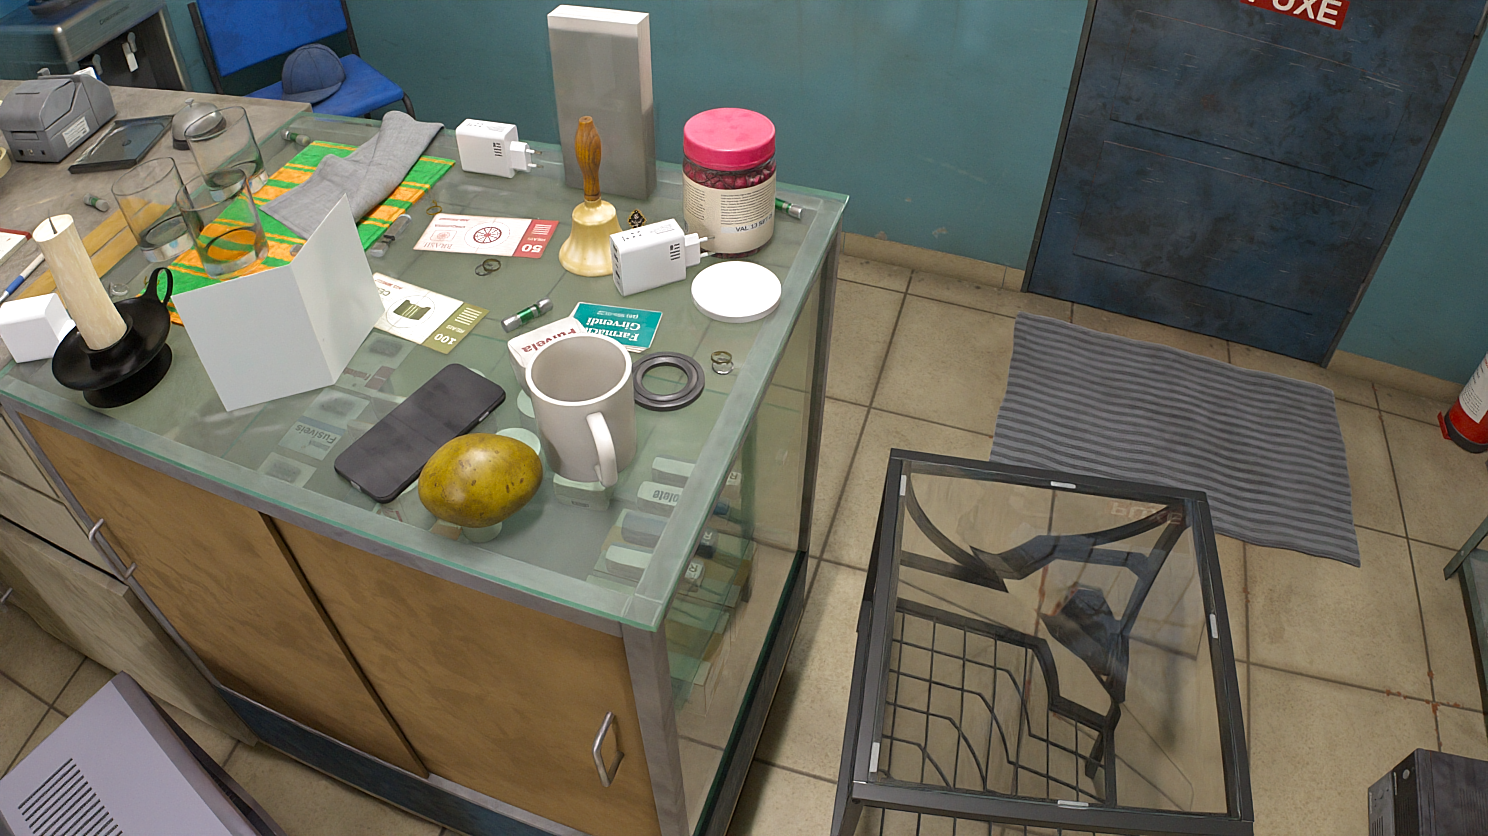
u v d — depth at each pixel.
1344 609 1.758
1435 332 2.101
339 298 0.805
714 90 2.334
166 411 1.092
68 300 0.726
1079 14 1.906
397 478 0.728
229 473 0.747
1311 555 1.860
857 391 2.188
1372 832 1.389
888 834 1.453
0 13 1.589
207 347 0.733
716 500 0.768
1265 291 2.213
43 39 1.516
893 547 1.264
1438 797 1.273
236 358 0.753
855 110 2.255
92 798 0.947
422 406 0.786
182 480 0.767
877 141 2.297
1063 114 2.087
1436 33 1.627
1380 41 1.692
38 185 1.092
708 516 0.753
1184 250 2.219
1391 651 1.679
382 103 2.234
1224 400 2.192
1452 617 1.732
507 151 1.037
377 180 1.010
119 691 1.054
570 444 0.706
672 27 2.240
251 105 1.226
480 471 0.664
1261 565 1.842
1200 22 1.823
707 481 0.791
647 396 0.803
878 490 1.978
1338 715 1.583
